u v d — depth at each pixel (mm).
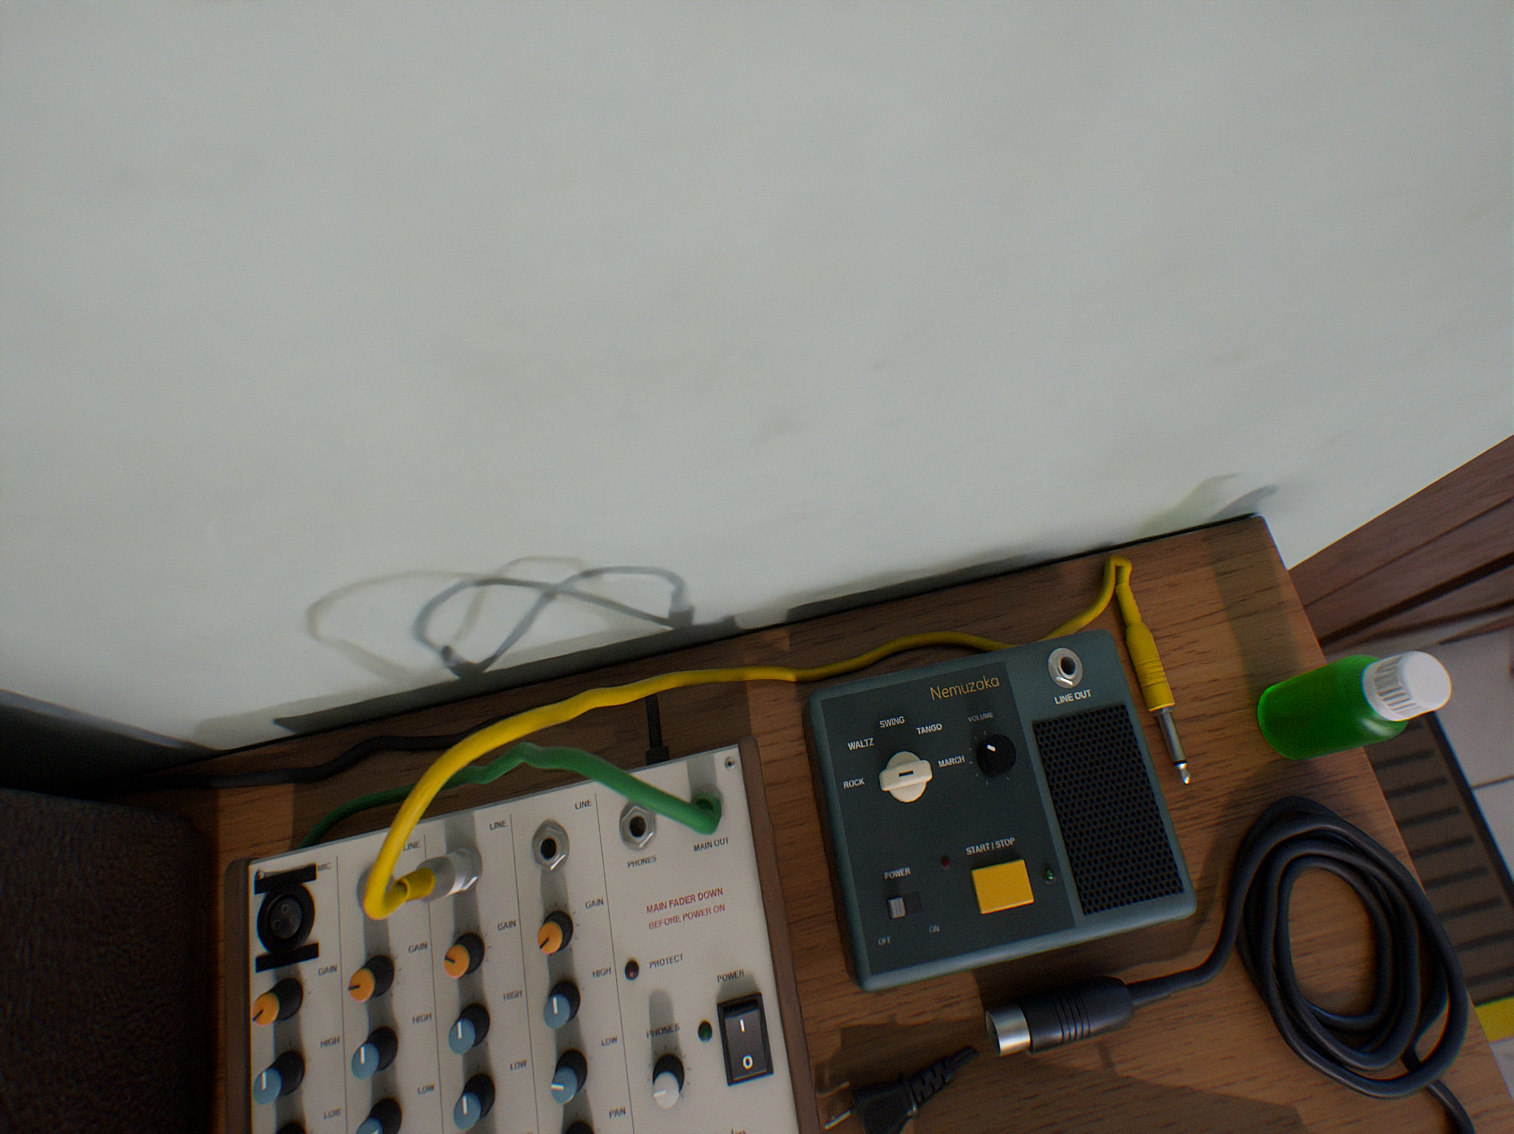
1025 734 345
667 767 328
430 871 276
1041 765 340
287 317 158
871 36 133
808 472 269
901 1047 343
